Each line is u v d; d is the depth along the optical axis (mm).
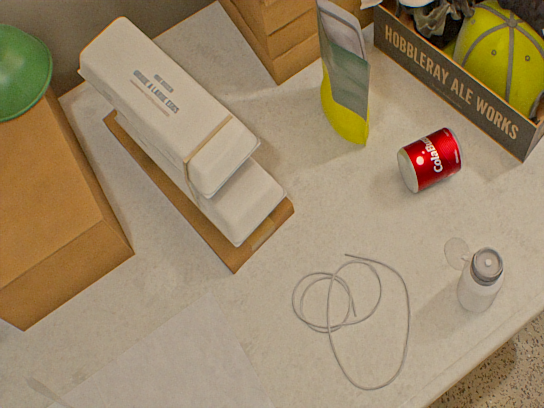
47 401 866
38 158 854
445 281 923
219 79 1038
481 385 1616
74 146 918
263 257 936
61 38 1039
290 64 1009
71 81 1119
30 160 853
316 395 870
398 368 882
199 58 1052
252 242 913
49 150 858
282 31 941
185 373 879
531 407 1598
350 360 886
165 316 906
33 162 852
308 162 987
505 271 928
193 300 914
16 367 882
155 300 914
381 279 924
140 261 934
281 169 983
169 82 836
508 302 913
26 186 840
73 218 825
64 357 886
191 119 817
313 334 898
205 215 927
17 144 862
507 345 1650
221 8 1086
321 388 873
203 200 866
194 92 830
